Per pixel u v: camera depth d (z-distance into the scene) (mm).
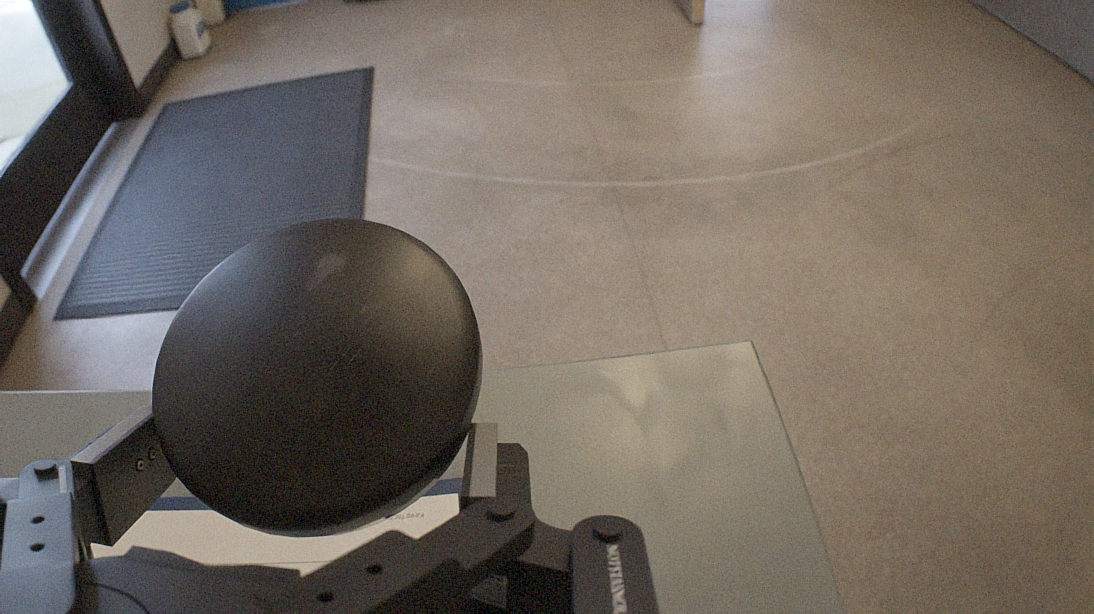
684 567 197
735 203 1582
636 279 1463
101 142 2479
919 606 781
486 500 113
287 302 163
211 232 1882
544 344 1381
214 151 2228
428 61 2452
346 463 134
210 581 92
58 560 86
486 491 117
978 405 1000
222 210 1958
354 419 140
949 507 882
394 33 2706
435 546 99
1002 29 2019
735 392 244
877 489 957
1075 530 745
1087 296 1074
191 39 2858
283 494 133
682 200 1629
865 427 1052
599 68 2203
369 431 138
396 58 2520
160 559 99
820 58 2036
